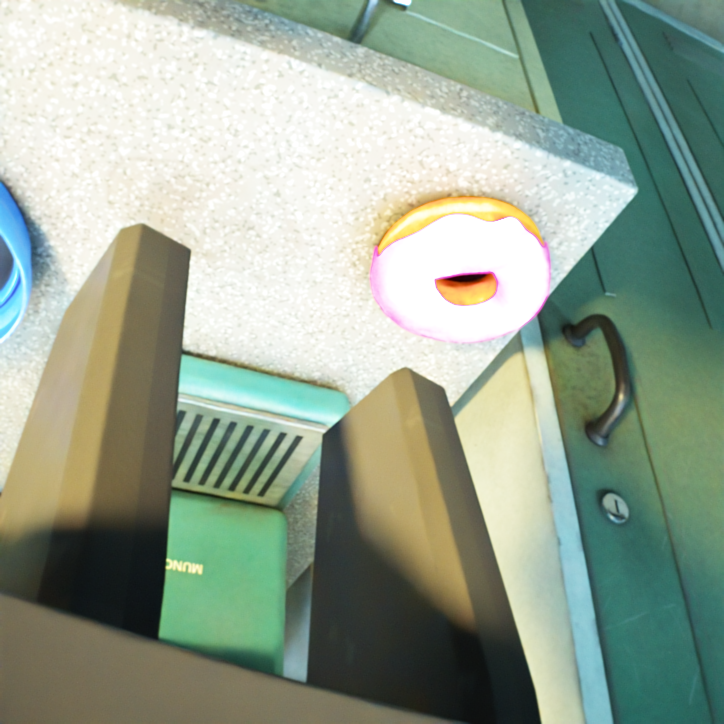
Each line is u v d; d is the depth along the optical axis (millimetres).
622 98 948
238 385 529
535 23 984
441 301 462
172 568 567
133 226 96
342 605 99
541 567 495
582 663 439
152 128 399
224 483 598
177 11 359
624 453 561
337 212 448
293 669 850
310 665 99
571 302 644
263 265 478
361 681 89
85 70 370
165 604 549
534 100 549
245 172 424
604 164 441
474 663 79
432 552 90
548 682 457
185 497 607
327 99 390
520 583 512
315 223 454
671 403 620
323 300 504
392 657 87
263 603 580
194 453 564
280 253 471
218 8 375
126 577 58
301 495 697
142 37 358
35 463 76
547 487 512
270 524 623
